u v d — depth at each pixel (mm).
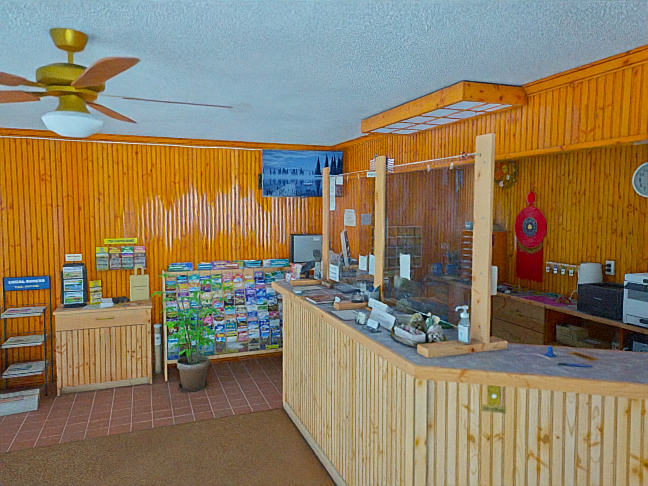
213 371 5096
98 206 4858
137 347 4661
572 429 2041
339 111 3584
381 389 2484
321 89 2912
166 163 5054
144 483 3063
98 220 4866
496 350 2250
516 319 4530
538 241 4785
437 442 2167
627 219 3947
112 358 4590
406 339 2310
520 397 2077
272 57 2293
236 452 3425
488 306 2208
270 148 5420
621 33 2009
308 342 3575
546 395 2054
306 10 1747
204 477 3121
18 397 4237
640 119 2229
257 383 4753
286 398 4146
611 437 2012
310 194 5271
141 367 4687
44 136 4651
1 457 3405
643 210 3824
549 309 4215
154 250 5070
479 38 2041
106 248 4890
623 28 1954
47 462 3327
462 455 2147
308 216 5641
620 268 4012
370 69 2488
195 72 2560
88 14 1810
